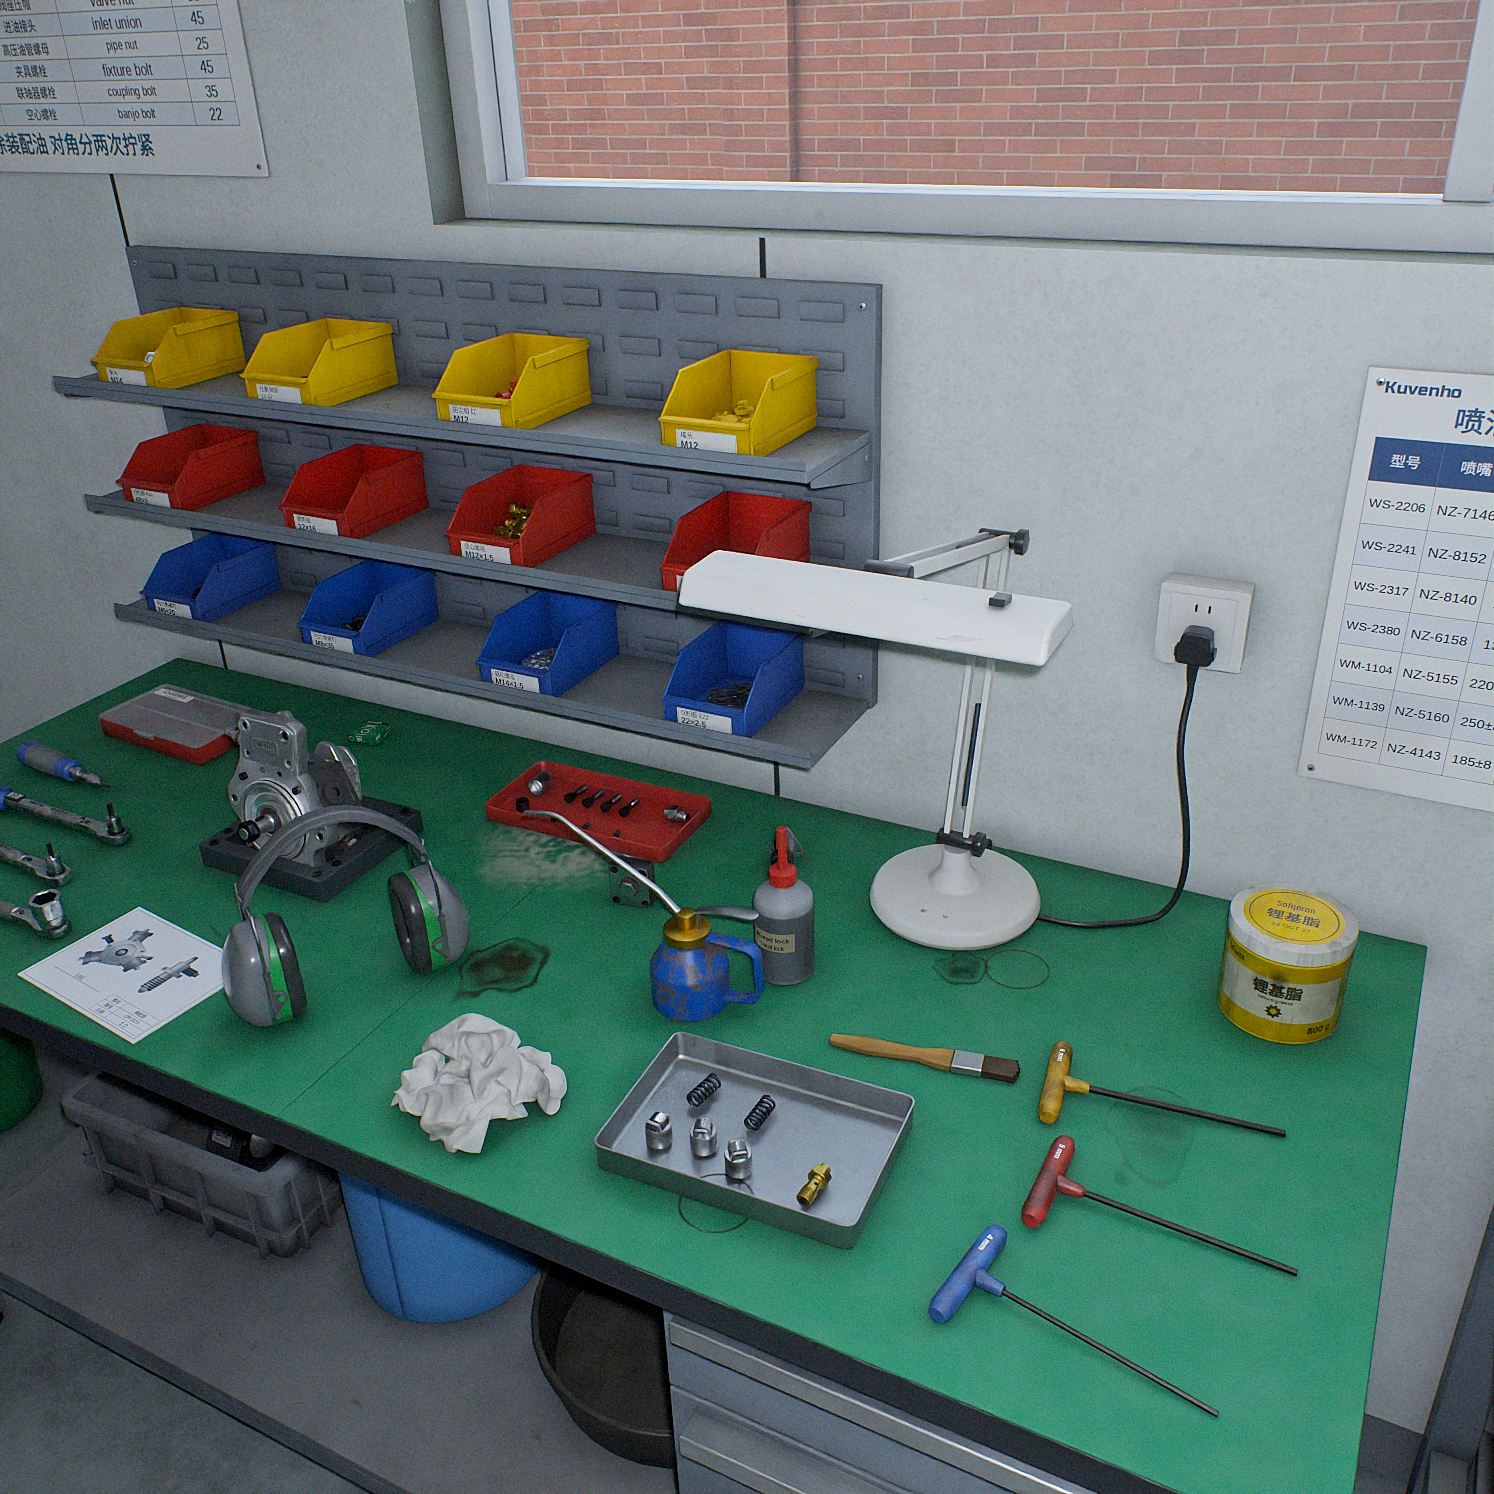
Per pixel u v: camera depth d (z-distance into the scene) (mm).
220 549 2005
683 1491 1290
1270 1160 1175
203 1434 1885
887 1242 1110
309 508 1676
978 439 1427
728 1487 1251
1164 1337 1022
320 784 1618
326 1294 1849
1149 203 1308
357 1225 1767
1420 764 1354
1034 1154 1190
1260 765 1437
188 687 2109
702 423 1357
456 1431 1661
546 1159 1204
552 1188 1174
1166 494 1360
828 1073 1246
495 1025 1299
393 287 1667
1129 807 1530
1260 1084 1258
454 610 1848
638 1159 1160
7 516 2270
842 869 1598
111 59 1742
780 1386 1088
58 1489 1820
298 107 1646
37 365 2071
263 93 1661
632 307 1521
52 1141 2399
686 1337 1119
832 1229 1098
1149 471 1358
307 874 1572
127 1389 1952
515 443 1480
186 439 1903
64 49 1772
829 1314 1050
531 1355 1753
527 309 1590
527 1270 1846
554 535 1602
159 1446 1871
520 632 1718
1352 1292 1052
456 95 1607
